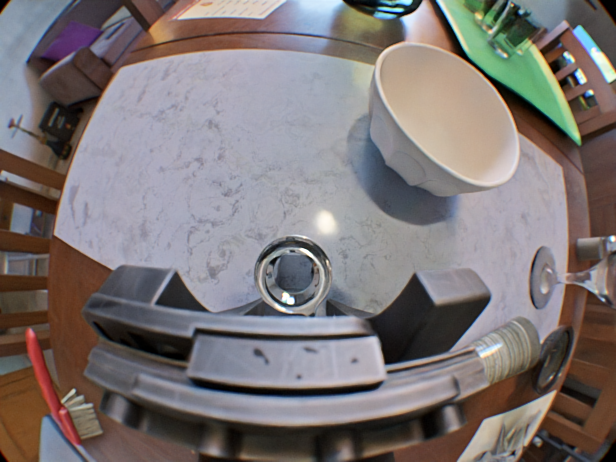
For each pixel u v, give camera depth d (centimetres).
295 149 17.6
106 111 19.0
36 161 79.1
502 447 11.9
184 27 20.8
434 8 21.6
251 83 18.6
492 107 11.5
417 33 20.1
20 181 66.6
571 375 40.2
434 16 21.1
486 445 13.2
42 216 81.6
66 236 17.1
